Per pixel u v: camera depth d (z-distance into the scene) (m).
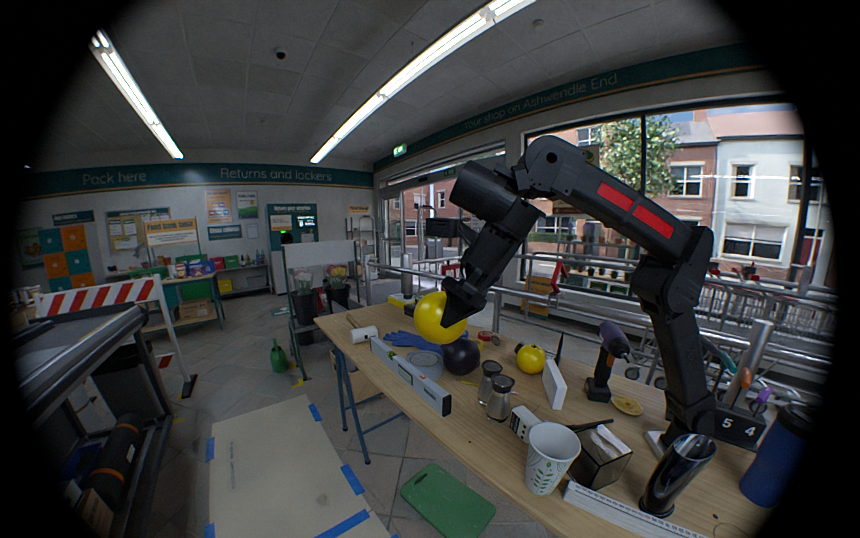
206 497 0.793
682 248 0.237
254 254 4.756
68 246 2.227
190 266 2.613
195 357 2.065
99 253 2.774
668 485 0.212
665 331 0.278
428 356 0.731
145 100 1.562
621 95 1.909
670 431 0.328
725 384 1.146
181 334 2.598
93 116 1.664
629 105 1.884
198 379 1.712
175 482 0.817
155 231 2.440
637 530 0.218
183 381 1.650
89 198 2.528
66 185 2.209
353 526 0.789
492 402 0.481
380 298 4.333
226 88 2.130
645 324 0.580
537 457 0.298
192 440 1.097
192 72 1.694
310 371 1.986
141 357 0.990
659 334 0.298
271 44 1.640
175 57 1.416
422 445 1.249
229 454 1.059
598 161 2.335
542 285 3.139
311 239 4.739
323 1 1.282
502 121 3.103
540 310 3.159
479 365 0.694
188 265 2.594
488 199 0.271
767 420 0.902
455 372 0.647
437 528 0.777
